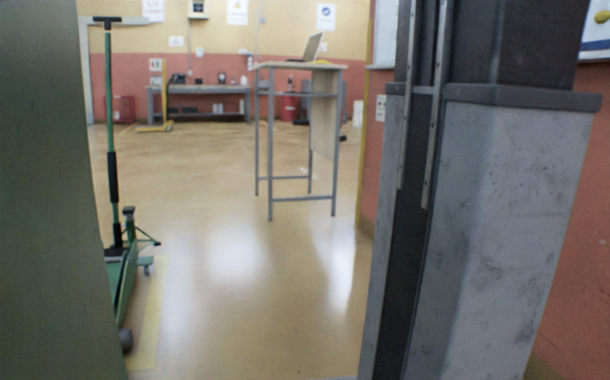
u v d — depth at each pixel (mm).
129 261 1383
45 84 395
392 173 485
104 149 4506
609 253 774
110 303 633
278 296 1458
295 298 1448
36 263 355
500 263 306
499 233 296
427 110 376
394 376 461
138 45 7271
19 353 307
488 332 328
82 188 522
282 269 1679
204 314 1315
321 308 1385
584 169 825
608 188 771
